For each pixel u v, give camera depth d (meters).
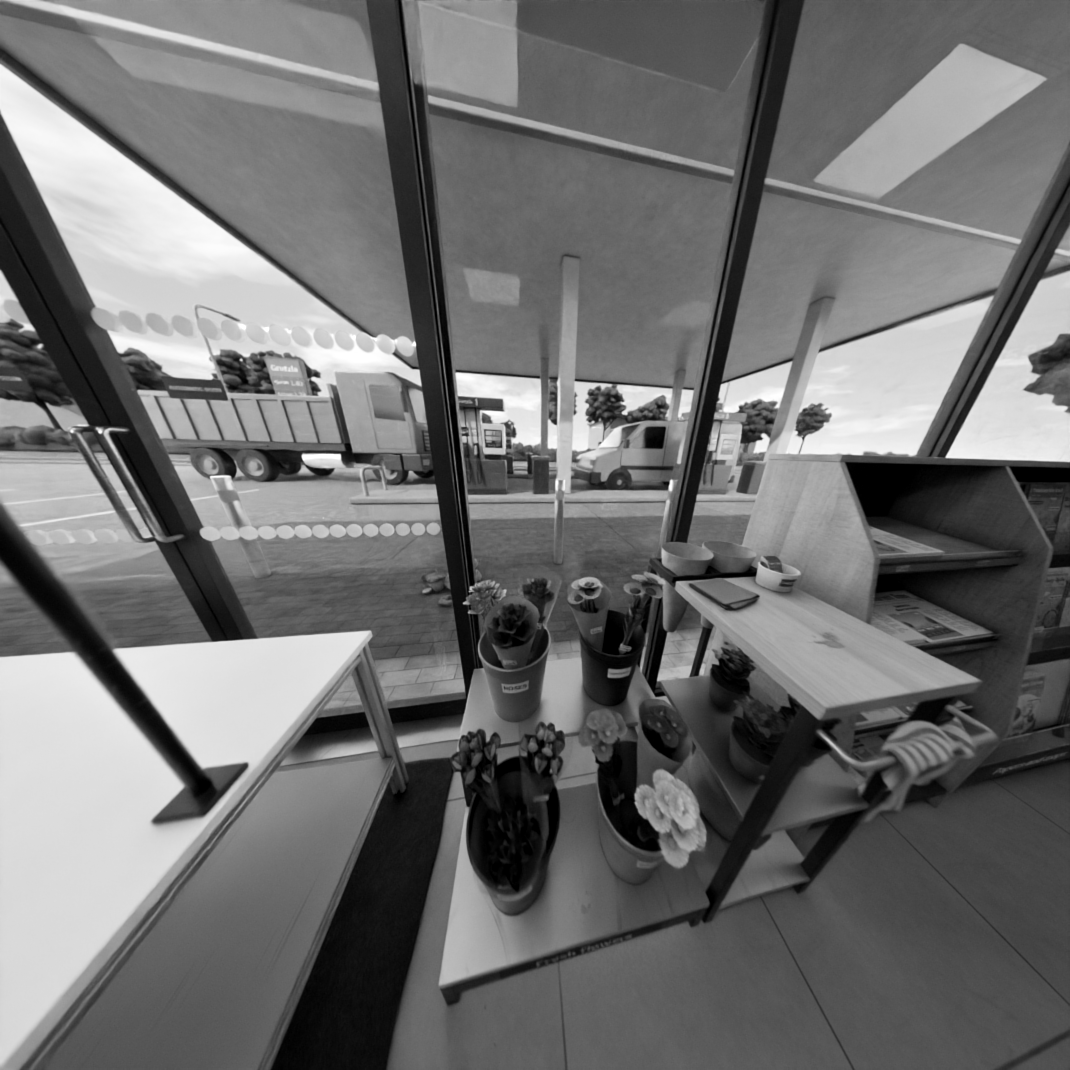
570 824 0.724
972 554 0.715
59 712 0.462
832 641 0.500
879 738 0.987
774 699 0.821
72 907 0.271
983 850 0.787
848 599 0.627
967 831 0.827
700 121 1.335
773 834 0.742
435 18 1.038
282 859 0.595
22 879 0.287
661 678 1.359
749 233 0.621
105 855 0.305
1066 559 0.959
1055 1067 0.506
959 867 0.753
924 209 1.769
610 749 0.566
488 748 0.555
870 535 0.592
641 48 0.604
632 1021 0.537
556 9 0.553
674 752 0.651
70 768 0.384
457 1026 0.528
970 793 0.922
